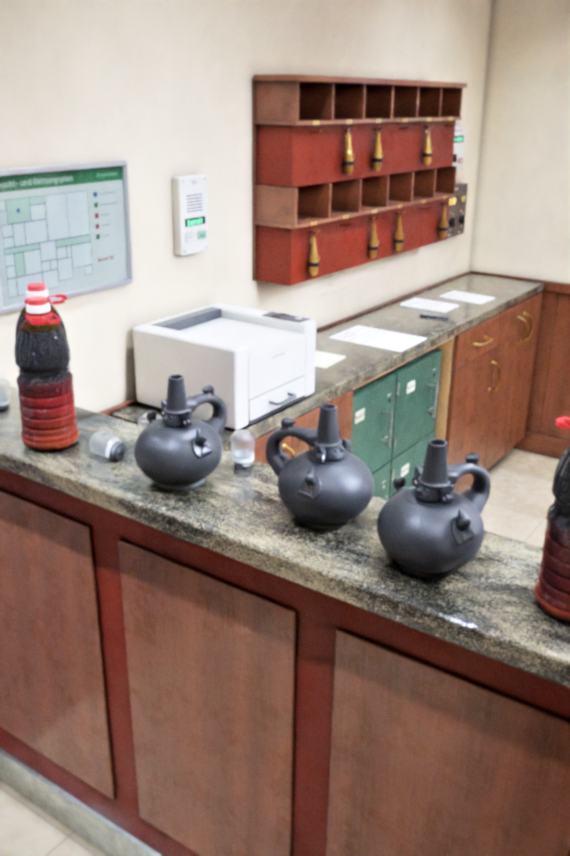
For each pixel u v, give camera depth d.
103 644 1.781
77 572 1.741
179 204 2.371
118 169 2.180
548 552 1.123
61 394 1.611
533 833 1.254
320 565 1.261
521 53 3.826
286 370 2.352
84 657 1.825
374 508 1.437
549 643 1.085
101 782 1.948
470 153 3.991
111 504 1.488
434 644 1.265
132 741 1.831
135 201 2.269
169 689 1.679
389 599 1.187
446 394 3.419
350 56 2.966
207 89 2.401
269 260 2.729
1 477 1.814
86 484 1.516
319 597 1.374
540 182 3.955
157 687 1.700
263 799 1.611
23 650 1.970
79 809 2.043
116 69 2.110
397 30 3.190
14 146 1.916
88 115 2.071
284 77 2.472
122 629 1.723
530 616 1.142
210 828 1.746
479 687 1.232
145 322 2.409
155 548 1.581
